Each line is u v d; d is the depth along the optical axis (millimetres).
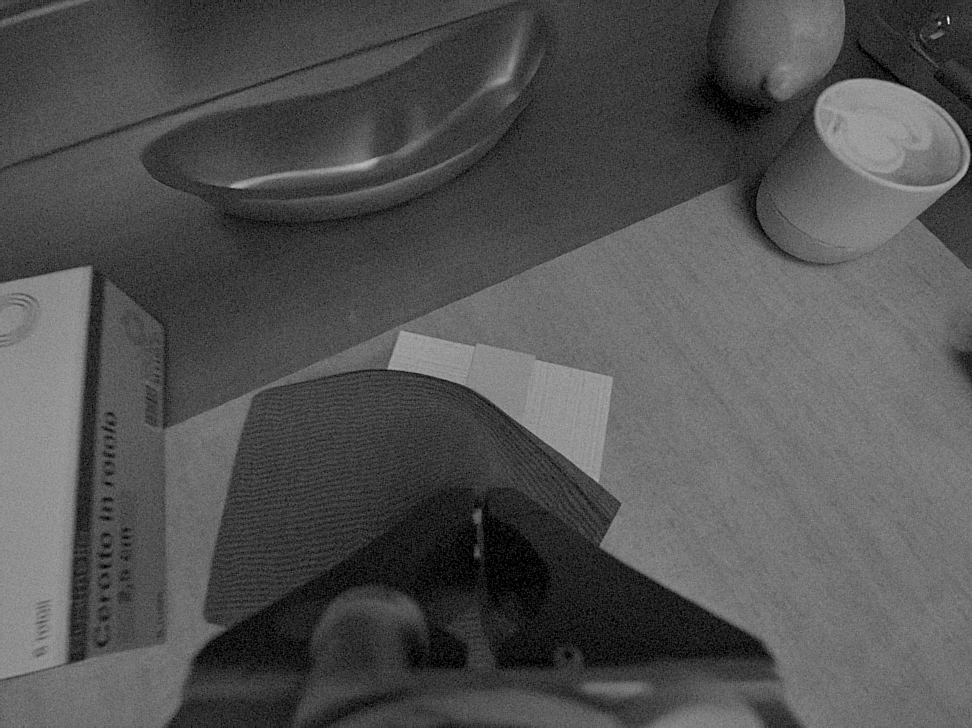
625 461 232
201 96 321
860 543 218
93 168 300
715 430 238
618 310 264
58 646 149
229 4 285
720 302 267
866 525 221
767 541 218
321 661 60
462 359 225
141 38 278
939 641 203
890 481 230
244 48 309
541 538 115
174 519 218
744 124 323
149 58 288
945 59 288
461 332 258
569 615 84
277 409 219
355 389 212
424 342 228
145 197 292
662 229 286
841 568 214
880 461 233
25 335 191
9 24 245
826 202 237
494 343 255
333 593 92
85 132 305
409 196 283
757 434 238
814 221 248
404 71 277
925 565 215
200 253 276
